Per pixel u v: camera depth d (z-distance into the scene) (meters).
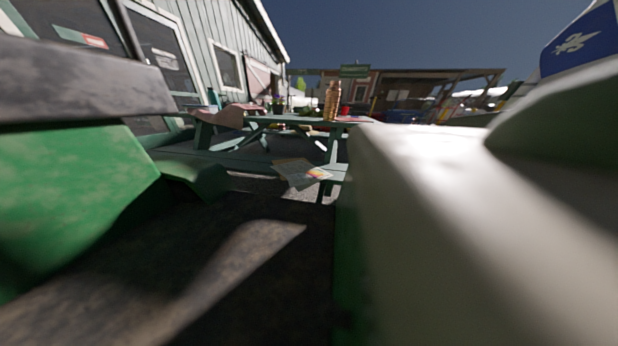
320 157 2.042
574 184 0.090
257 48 4.005
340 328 0.179
